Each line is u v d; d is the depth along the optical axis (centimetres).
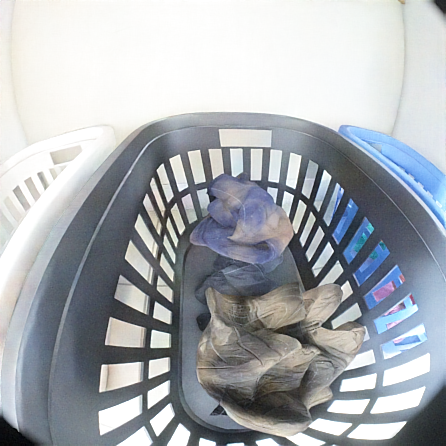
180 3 21.0
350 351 9.8
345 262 21.6
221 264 33.3
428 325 5.2
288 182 48.5
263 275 29.1
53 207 12.2
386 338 10.1
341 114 36.4
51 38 19.1
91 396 5.2
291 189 36.4
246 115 31.3
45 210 11.1
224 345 14.0
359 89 31.4
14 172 26.6
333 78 30.7
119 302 12.9
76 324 7.5
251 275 28.0
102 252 12.4
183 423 11.2
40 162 31.2
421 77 17.8
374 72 27.4
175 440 9.7
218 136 33.2
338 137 24.6
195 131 32.3
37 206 11.0
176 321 25.7
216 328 14.9
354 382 13.5
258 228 24.7
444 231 7.0
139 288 17.1
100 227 12.8
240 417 6.8
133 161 21.1
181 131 31.3
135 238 18.6
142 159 23.3
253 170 46.3
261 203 24.5
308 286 29.7
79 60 25.1
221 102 35.3
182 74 31.0
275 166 45.8
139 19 22.2
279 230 26.2
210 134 33.0
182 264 36.8
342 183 24.1
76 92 29.6
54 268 7.4
